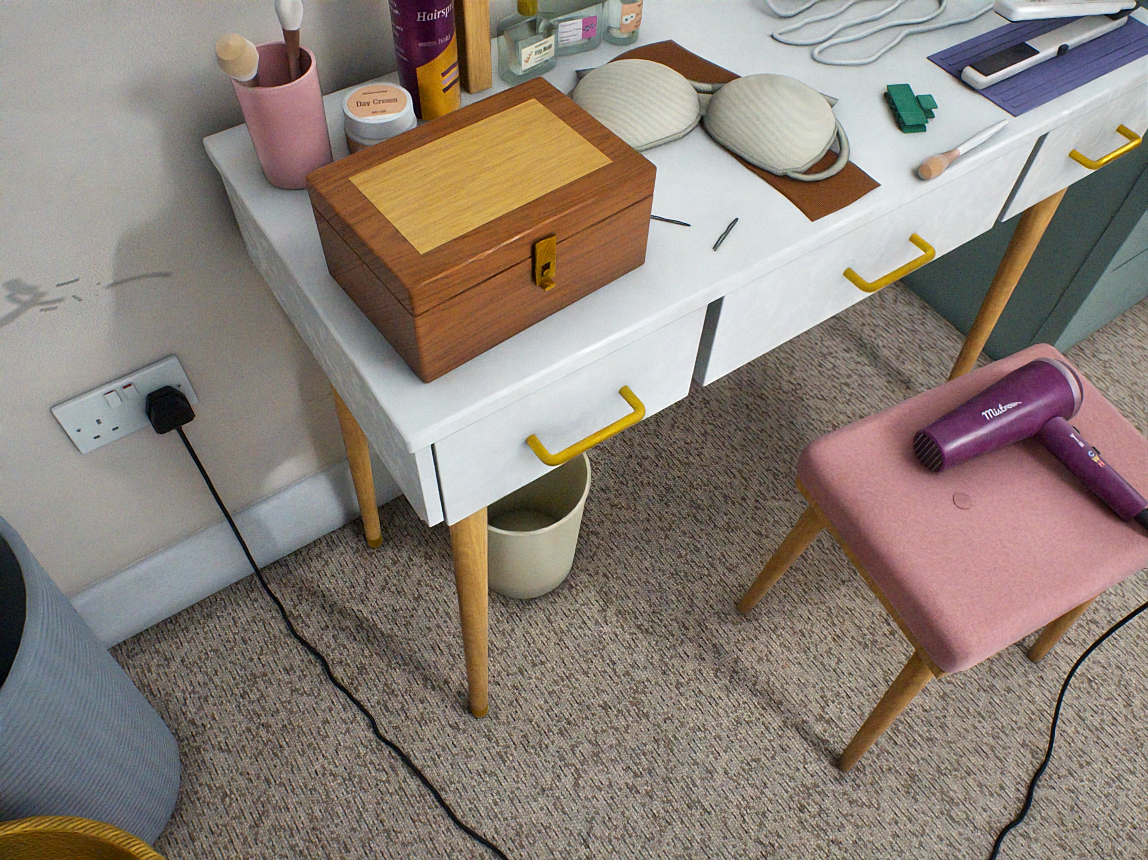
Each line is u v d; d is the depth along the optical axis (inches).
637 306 28.49
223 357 42.23
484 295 25.21
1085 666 53.32
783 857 46.60
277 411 47.08
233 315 40.80
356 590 54.74
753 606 53.60
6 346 34.99
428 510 28.98
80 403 38.69
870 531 38.08
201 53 31.44
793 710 51.27
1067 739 50.67
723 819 47.65
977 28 39.30
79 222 33.20
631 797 48.18
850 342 68.04
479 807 47.60
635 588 55.48
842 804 48.27
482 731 50.00
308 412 48.59
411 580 55.27
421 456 26.53
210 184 35.38
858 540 38.80
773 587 55.82
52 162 31.01
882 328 69.01
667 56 36.85
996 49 38.19
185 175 34.45
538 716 50.61
